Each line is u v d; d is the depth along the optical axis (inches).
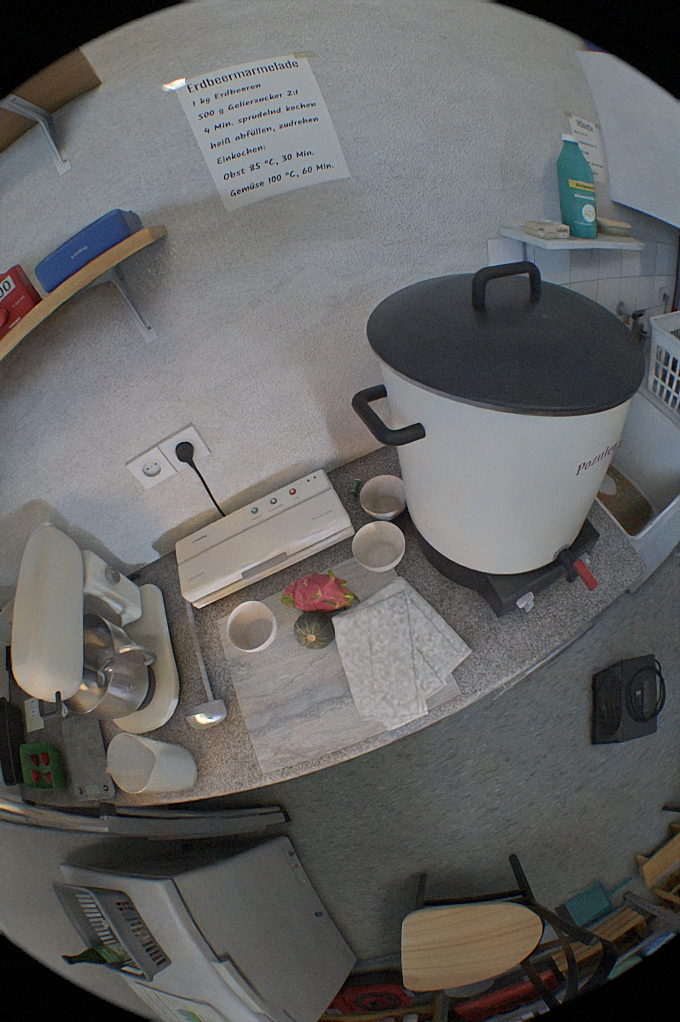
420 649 22.93
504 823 35.78
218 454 29.05
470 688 21.40
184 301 19.10
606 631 48.11
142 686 22.22
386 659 22.83
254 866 28.68
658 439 32.01
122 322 18.14
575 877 23.97
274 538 28.62
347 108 11.34
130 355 20.06
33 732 25.09
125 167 10.23
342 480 34.20
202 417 26.03
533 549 18.44
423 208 18.88
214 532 30.58
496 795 39.19
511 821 35.61
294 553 29.40
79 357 18.21
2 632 31.49
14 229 8.94
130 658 21.65
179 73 5.52
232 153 12.36
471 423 12.91
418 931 18.09
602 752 36.88
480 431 12.96
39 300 10.10
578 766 37.22
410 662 22.31
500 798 38.67
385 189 17.18
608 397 10.08
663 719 34.84
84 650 24.09
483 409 12.04
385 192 17.37
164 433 25.55
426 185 17.36
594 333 11.12
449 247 21.92
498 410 11.45
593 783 34.32
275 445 30.70
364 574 28.20
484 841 34.80
